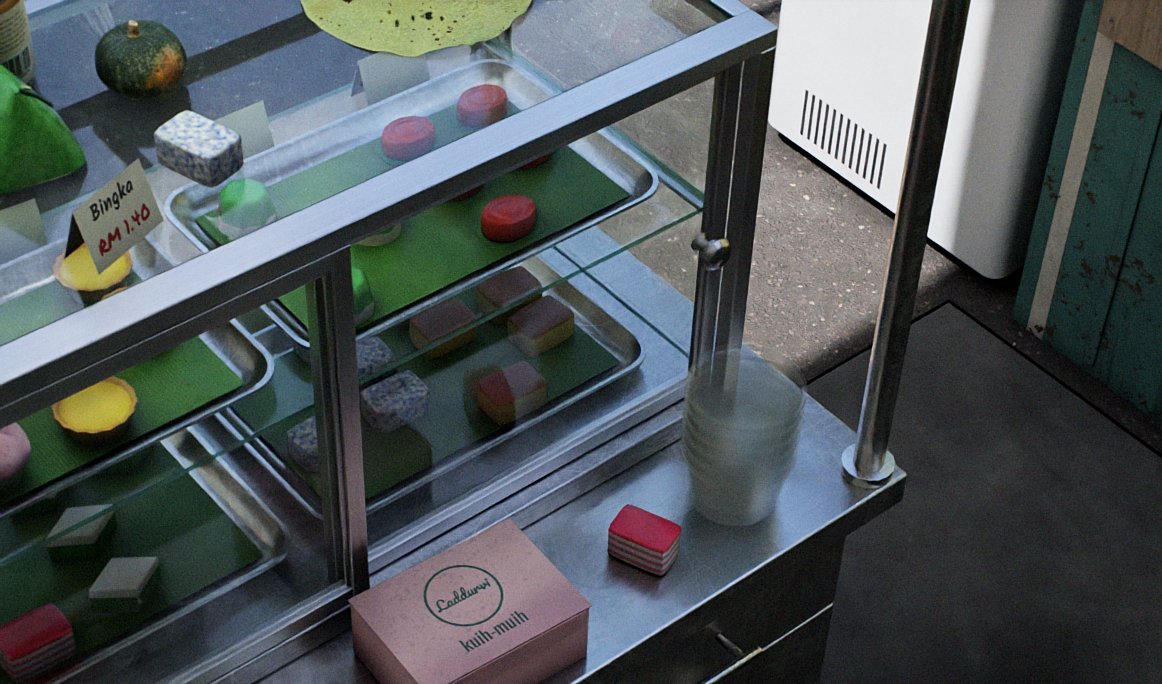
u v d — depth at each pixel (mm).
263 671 1815
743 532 1974
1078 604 3066
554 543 1953
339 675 1828
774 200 3736
